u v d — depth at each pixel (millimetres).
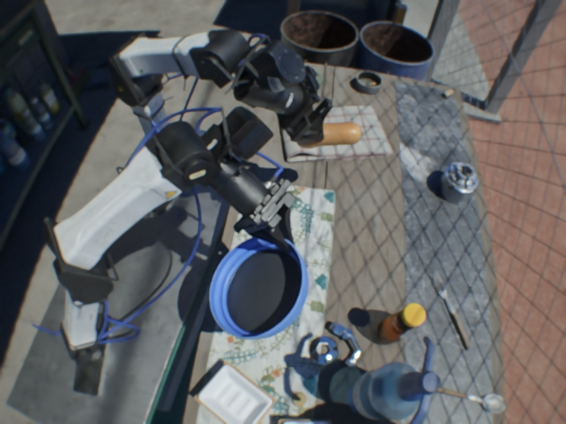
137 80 657
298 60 512
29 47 1362
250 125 482
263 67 505
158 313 831
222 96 2159
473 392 671
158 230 943
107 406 710
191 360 1190
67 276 438
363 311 765
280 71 486
